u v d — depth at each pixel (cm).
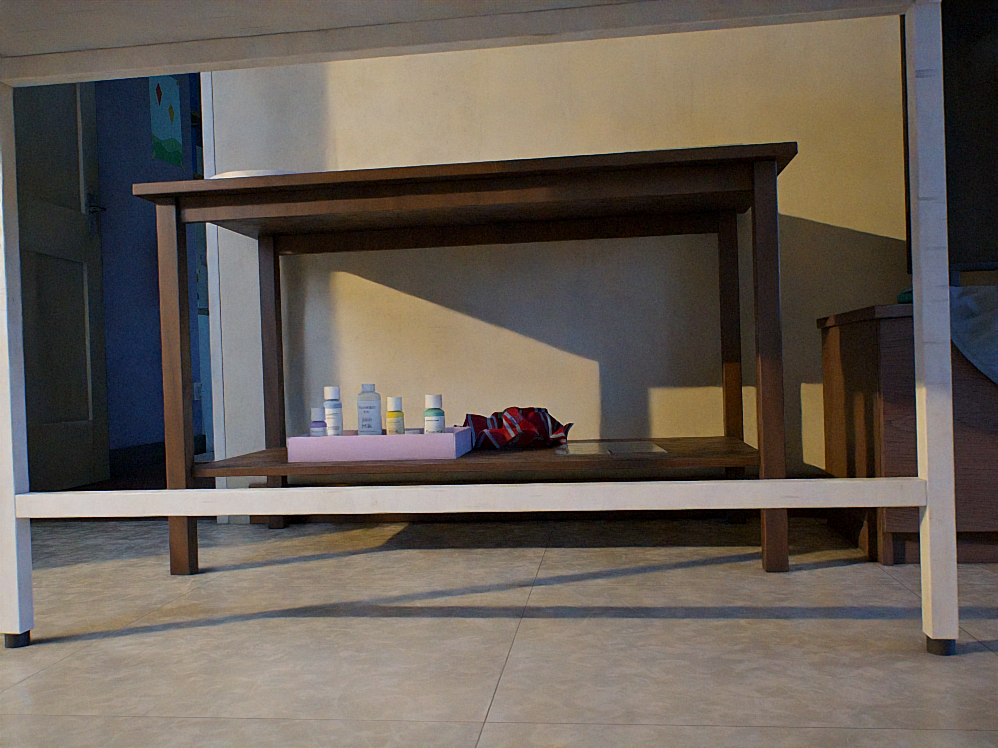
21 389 129.8
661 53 217.2
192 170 455.1
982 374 156.4
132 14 113.7
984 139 179.8
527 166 159.7
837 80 212.1
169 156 431.3
